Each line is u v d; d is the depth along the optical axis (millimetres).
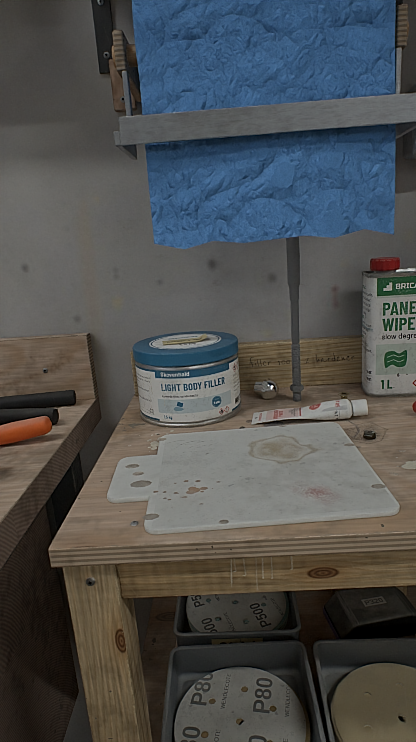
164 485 467
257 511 412
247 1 473
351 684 605
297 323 655
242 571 411
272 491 442
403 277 633
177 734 560
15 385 756
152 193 505
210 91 485
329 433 558
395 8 471
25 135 681
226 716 577
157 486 467
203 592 417
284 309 737
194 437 574
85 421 699
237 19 475
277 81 481
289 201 499
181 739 554
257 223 505
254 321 743
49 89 665
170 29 478
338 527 391
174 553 389
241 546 387
